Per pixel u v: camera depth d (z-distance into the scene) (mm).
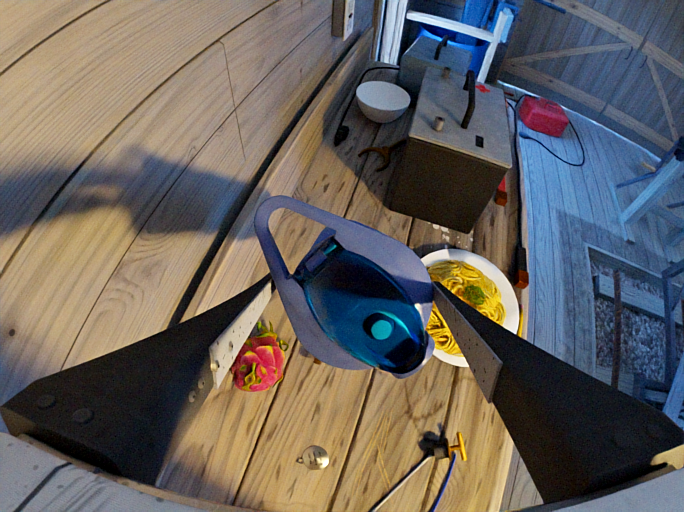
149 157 290
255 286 142
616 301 1656
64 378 57
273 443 437
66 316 232
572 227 1836
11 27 107
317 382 488
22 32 116
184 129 329
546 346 1432
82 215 228
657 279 1696
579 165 2166
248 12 347
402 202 624
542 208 1898
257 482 405
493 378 83
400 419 461
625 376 1466
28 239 182
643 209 1683
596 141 2413
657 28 1517
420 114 512
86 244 241
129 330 331
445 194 569
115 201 263
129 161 265
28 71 134
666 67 1714
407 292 147
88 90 190
